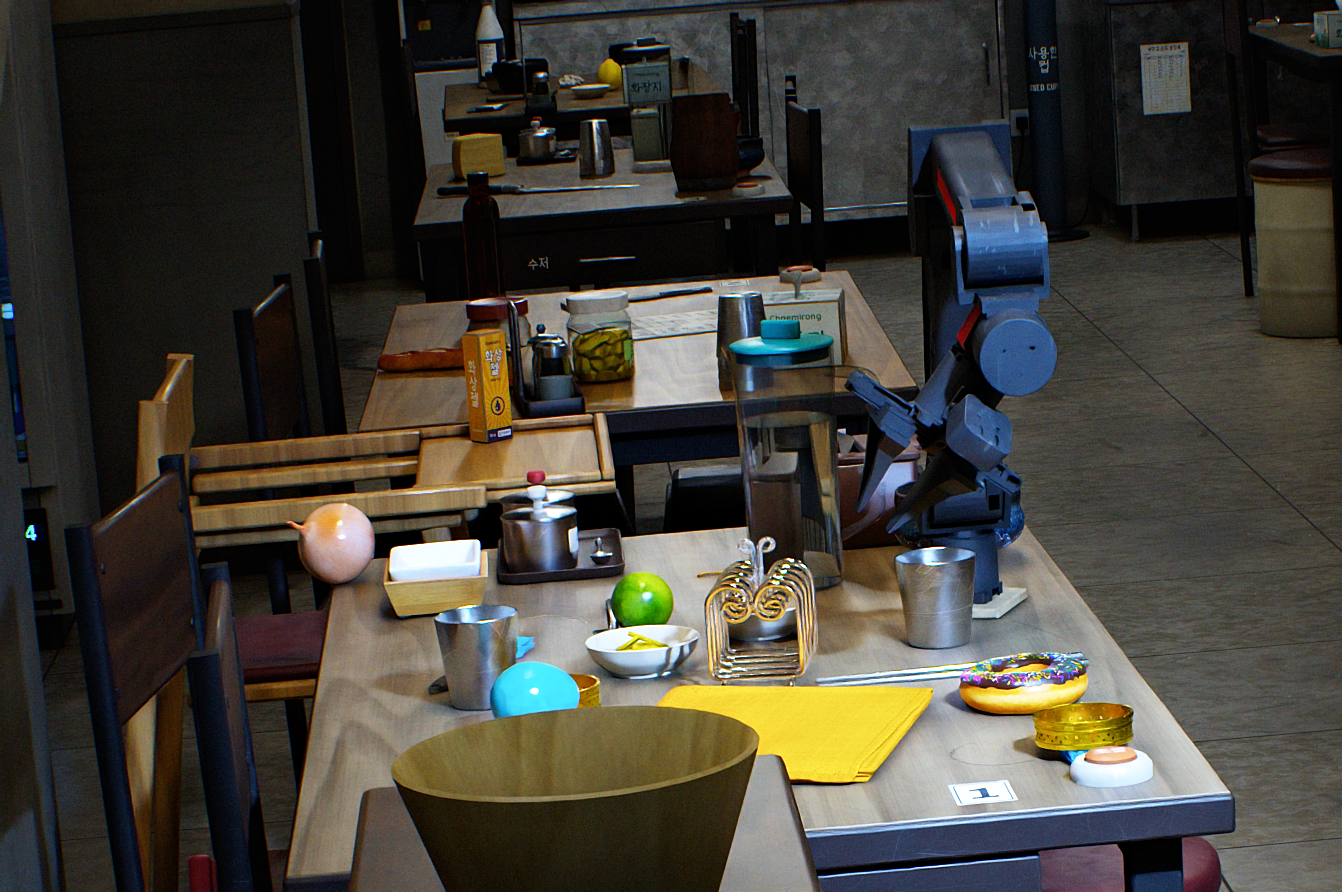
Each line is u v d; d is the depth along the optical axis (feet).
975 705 10.334
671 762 4.989
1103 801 9.411
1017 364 10.002
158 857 15.319
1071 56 40.908
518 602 12.156
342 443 14.989
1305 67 32.651
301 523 13.707
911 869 9.400
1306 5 38.904
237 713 10.289
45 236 23.386
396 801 5.443
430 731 10.560
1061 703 10.298
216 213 24.926
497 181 25.438
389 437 15.002
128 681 11.711
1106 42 39.108
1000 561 12.287
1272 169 32.235
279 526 13.766
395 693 11.035
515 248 23.287
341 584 12.625
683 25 38.699
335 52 40.131
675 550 12.805
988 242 10.081
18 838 13.681
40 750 14.431
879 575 12.196
